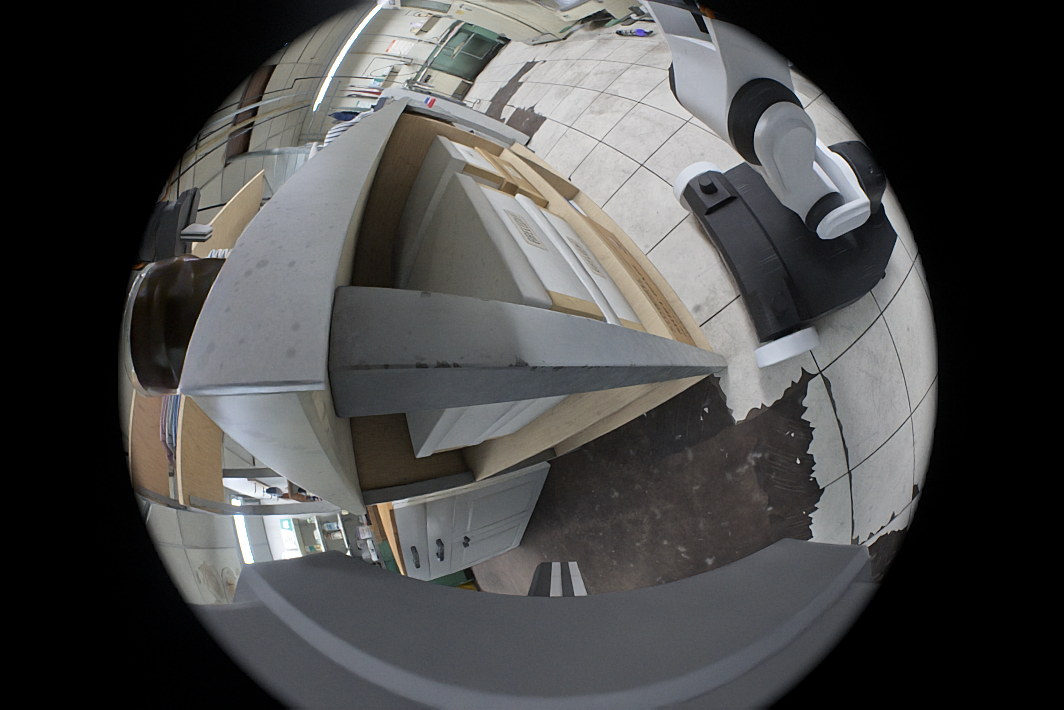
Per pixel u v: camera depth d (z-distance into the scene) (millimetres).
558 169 1081
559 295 216
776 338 416
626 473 904
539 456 927
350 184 60
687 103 135
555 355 127
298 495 1299
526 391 140
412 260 466
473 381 105
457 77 2079
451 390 105
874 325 183
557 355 128
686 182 478
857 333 248
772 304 350
